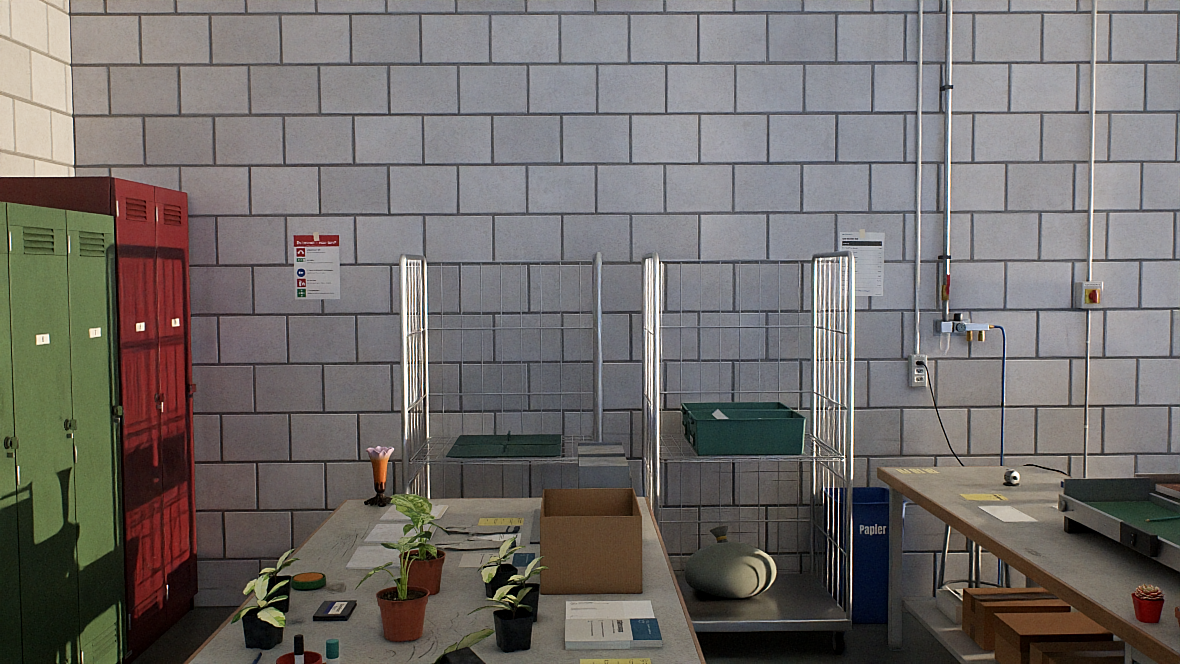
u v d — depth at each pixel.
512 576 2.558
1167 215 5.091
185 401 4.936
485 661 2.284
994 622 3.783
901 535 4.459
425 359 4.933
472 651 2.122
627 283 5.063
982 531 3.396
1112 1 5.032
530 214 5.045
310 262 5.031
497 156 5.021
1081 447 5.146
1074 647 3.441
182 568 4.883
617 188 5.038
